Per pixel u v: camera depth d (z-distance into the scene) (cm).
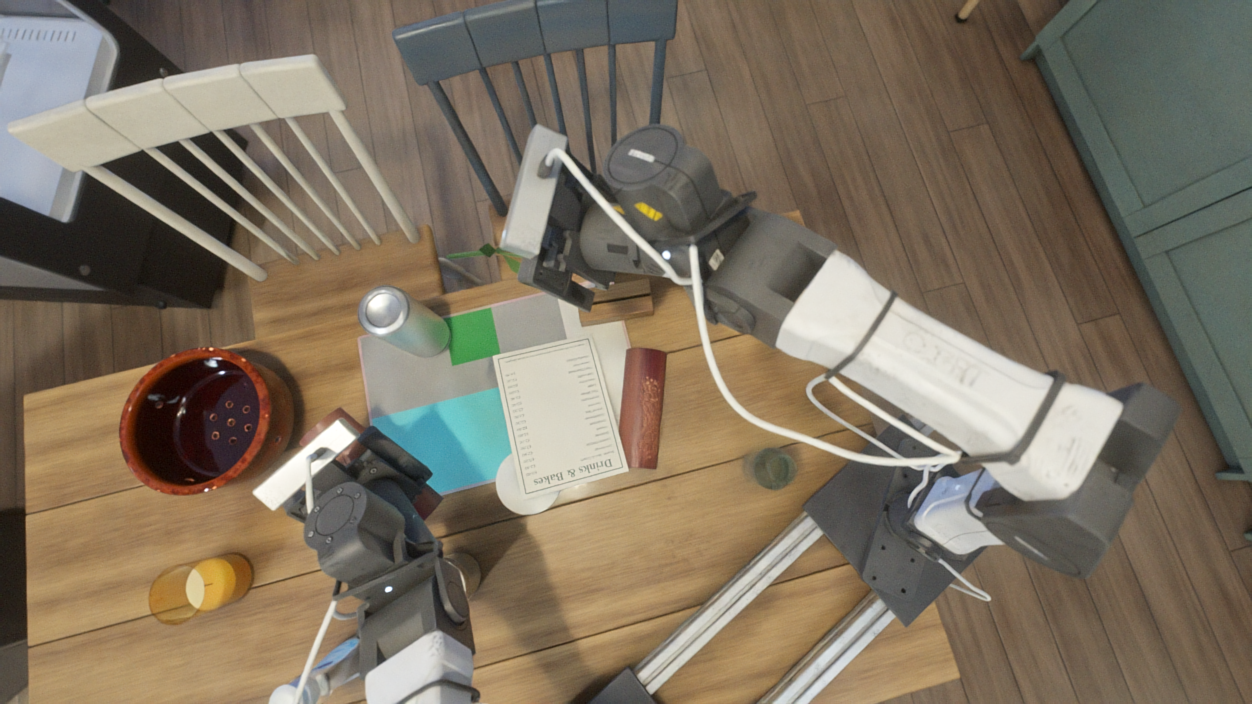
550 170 35.9
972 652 139.2
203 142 144.2
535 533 73.4
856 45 177.7
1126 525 146.1
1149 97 141.0
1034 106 173.3
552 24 79.6
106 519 73.4
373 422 76.1
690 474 75.2
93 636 70.3
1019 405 29.8
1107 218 165.2
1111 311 158.9
